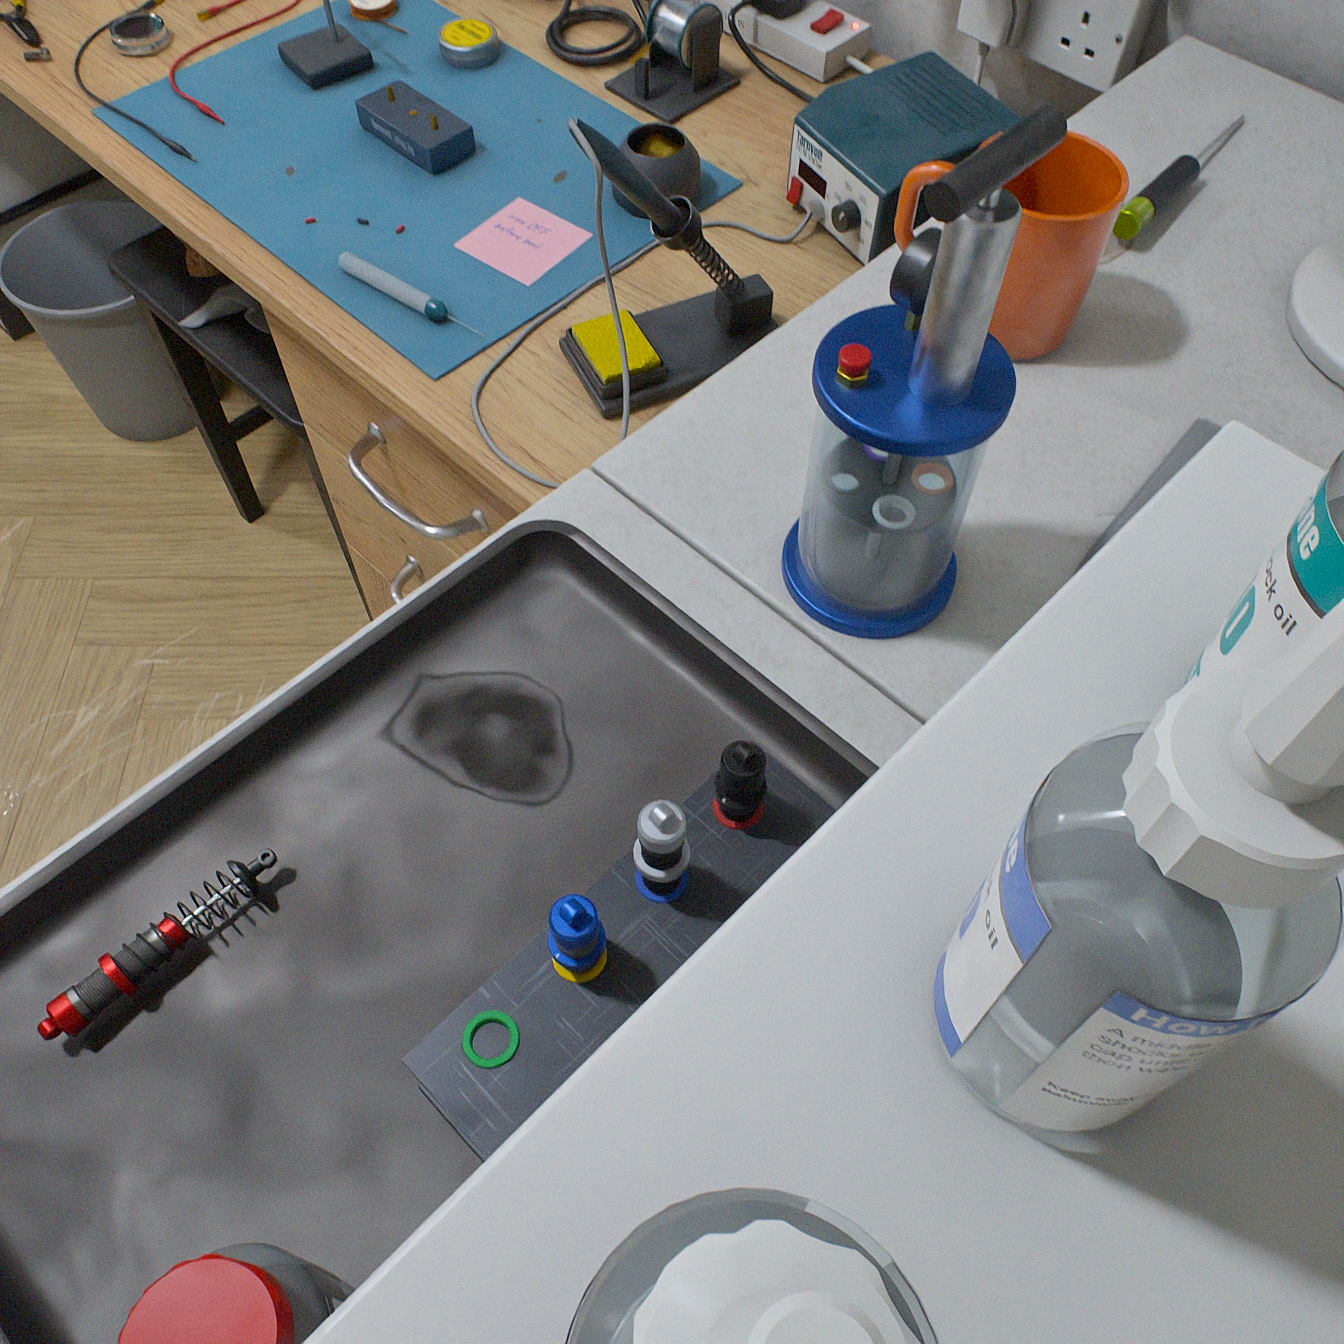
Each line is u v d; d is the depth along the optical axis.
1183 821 0.116
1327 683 0.100
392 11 1.078
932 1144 0.179
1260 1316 0.167
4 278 1.601
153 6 1.085
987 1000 0.159
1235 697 0.120
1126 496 0.609
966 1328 0.166
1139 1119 0.181
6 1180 0.424
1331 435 0.634
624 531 0.594
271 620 1.615
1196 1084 0.184
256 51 1.044
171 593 1.639
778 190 0.944
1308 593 0.174
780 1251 0.092
